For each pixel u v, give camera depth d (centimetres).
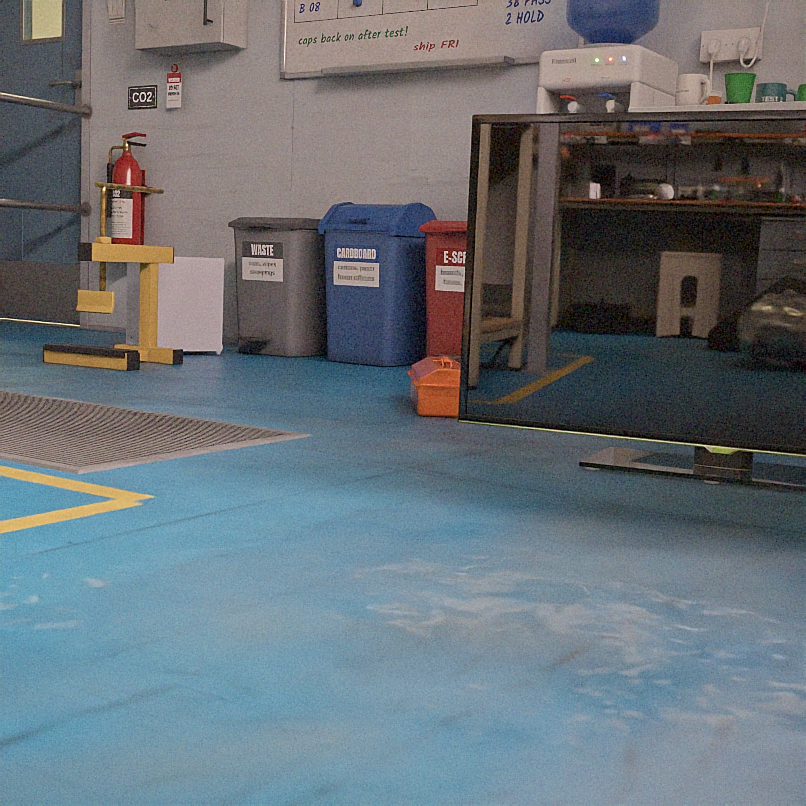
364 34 408.7
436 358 287.5
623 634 110.7
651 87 328.6
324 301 409.2
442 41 391.9
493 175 212.1
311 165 427.4
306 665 98.7
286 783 76.4
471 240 214.6
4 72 520.4
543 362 211.4
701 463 201.7
